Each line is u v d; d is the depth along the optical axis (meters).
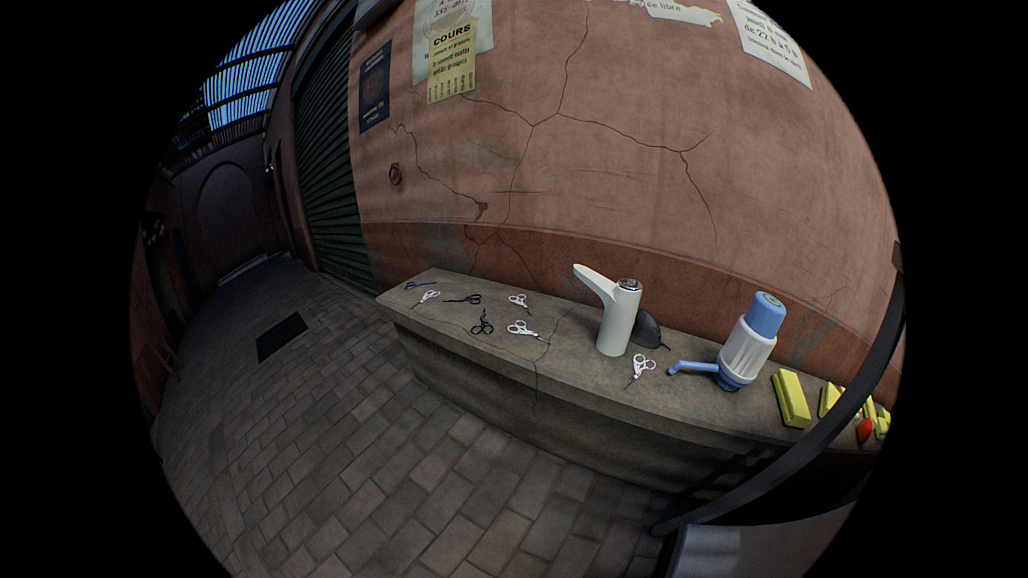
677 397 0.357
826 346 0.243
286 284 2.055
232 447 0.410
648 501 0.496
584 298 0.637
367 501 0.489
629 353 0.467
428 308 0.636
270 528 0.234
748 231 0.329
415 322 0.610
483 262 0.760
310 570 0.191
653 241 0.474
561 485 0.585
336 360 1.026
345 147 0.979
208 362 0.786
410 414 0.802
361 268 1.552
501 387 0.601
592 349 0.484
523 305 0.632
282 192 2.340
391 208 0.887
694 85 0.229
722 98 0.209
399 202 0.842
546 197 0.556
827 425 0.073
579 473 0.613
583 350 0.482
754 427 0.258
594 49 0.279
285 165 1.619
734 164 0.280
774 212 0.267
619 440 0.474
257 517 0.232
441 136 0.593
